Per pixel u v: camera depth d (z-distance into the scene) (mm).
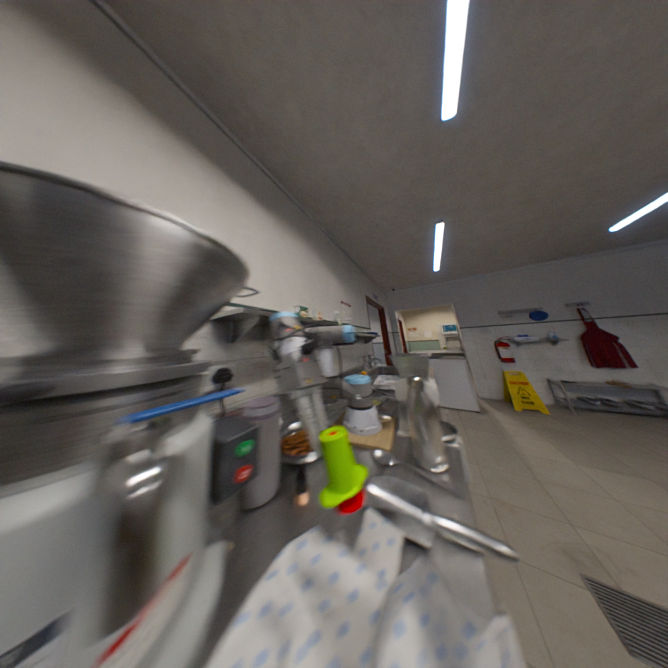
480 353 2615
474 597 179
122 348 181
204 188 646
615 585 607
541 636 511
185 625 158
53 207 130
